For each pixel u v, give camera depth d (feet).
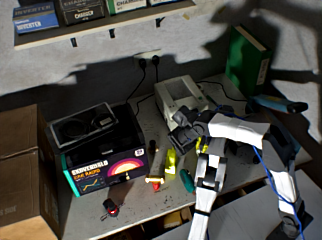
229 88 5.434
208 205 3.021
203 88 5.484
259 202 3.770
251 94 4.993
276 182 3.007
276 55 4.902
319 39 3.937
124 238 5.936
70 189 4.159
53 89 4.824
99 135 3.722
